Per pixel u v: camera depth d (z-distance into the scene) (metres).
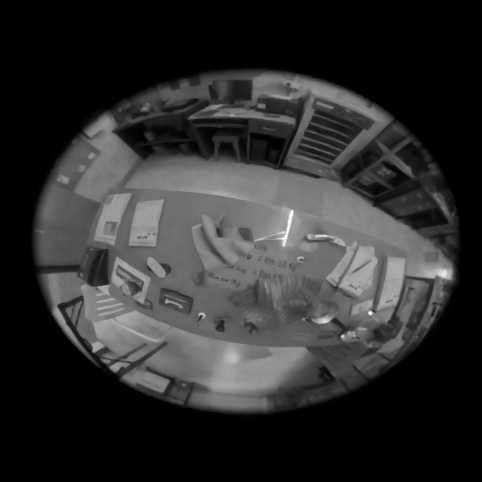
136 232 0.359
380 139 0.563
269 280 0.326
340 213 1.287
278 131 0.723
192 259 0.358
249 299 0.335
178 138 1.020
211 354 1.028
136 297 0.328
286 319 0.328
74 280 1.083
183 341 1.050
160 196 0.386
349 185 1.258
